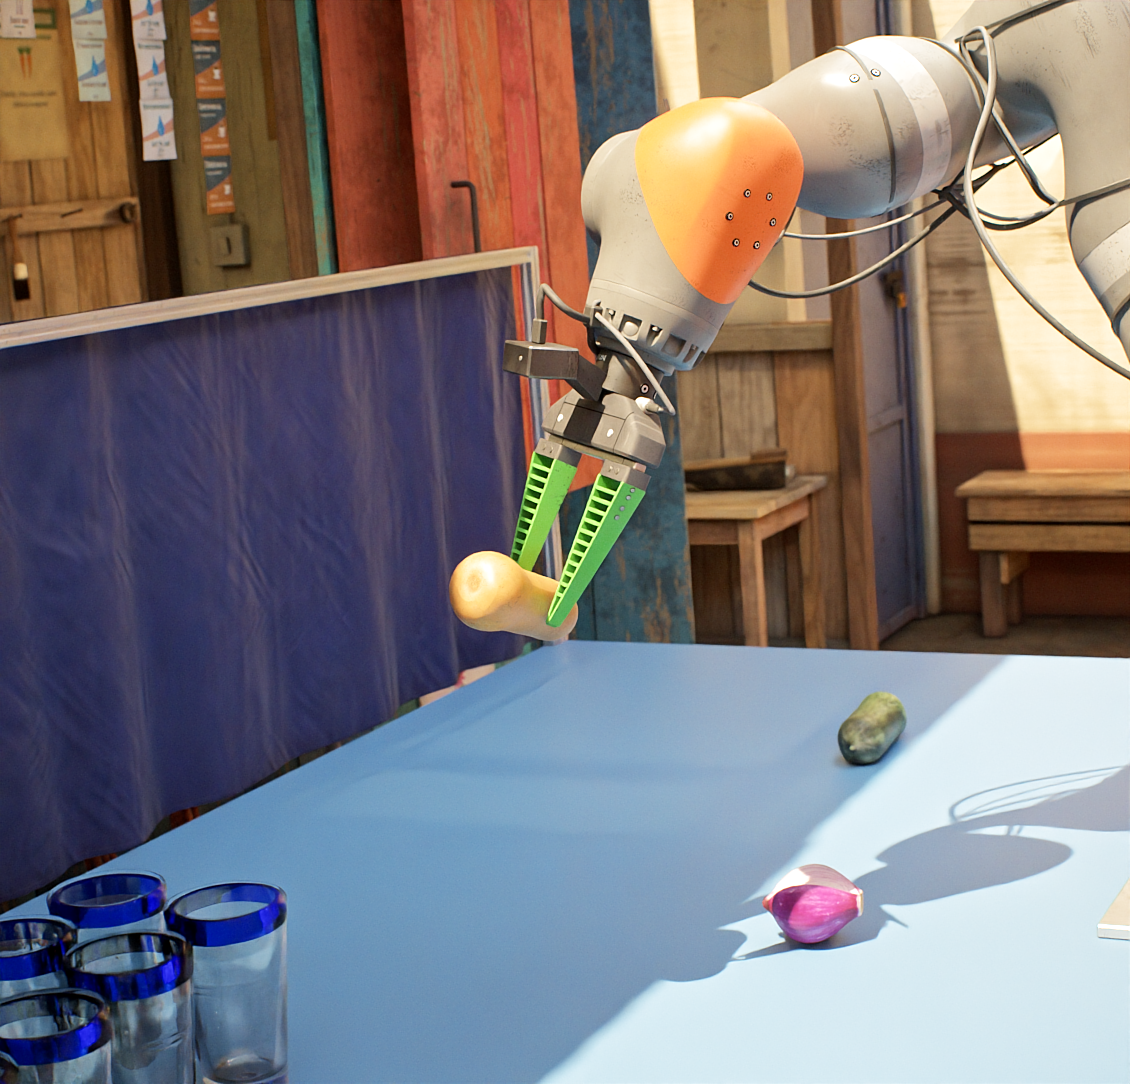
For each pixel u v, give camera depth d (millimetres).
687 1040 1612
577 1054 1601
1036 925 1788
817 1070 1539
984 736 2371
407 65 2948
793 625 5405
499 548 2902
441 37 2996
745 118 1564
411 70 2946
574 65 3668
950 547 6422
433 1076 1580
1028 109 1785
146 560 2260
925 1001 1648
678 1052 1591
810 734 2437
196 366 2308
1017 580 6230
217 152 3015
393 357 2680
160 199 3753
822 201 1702
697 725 2514
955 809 2120
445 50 3007
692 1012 1665
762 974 1732
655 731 2502
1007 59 1760
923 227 6278
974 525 6040
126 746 2191
